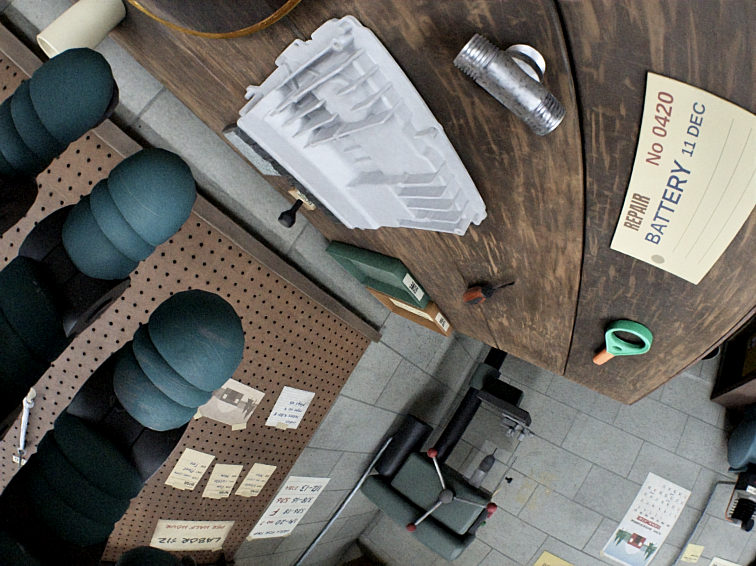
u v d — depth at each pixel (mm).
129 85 291
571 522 947
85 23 123
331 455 958
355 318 792
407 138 201
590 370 443
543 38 94
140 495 469
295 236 623
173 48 226
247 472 692
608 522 842
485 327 600
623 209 151
